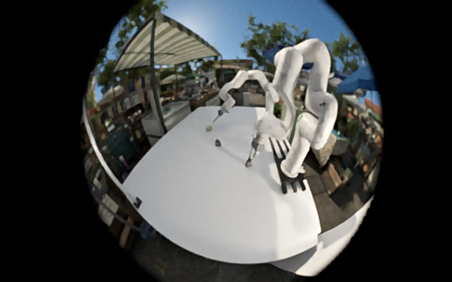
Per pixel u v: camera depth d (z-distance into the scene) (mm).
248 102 4487
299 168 393
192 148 674
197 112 1400
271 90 767
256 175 474
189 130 914
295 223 221
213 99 2744
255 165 534
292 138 1686
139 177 379
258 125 328
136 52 692
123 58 510
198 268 268
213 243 200
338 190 653
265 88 811
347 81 436
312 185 979
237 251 174
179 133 868
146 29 360
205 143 727
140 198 268
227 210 324
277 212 290
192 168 516
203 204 341
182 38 1130
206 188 413
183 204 325
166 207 289
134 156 1453
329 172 836
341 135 804
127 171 644
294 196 332
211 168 523
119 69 705
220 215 304
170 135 839
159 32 609
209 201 356
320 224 436
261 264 319
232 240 214
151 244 289
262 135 412
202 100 1989
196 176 470
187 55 2293
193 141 751
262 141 424
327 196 704
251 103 5021
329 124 184
